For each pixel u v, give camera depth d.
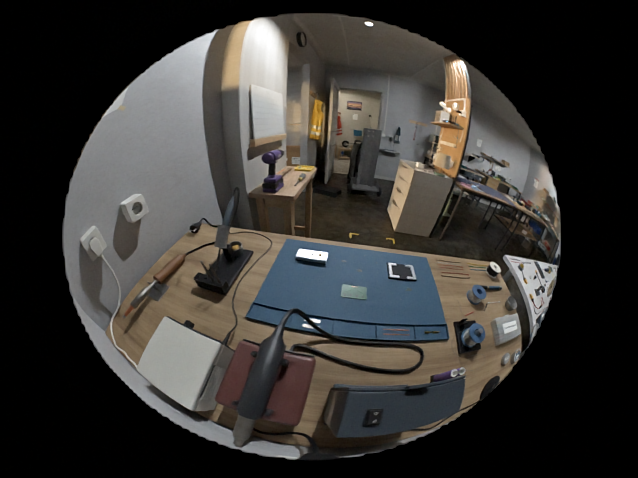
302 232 1.869
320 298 0.390
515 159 2.117
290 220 0.979
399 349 0.281
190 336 0.210
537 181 1.695
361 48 1.228
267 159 0.765
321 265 0.477
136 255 0.394
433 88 1.995
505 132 1.830
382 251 0.535
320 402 0.199
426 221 1.742
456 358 0.233
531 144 1.279
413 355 0.265
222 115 0.620
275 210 1.344
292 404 0.149
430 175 1.420
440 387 0.103
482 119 1.977
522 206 1.325
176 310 0.326
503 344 0.206
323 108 2.873
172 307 0.330
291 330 0.324
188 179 0.578
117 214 0.307
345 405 0.107
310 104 1.967
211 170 0.698
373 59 1.570
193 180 0.606
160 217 0.483
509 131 1.726
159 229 0.486
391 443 0.079
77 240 0.158
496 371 0.143
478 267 0.462
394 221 1.960
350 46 1.215
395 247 1.706
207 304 0.355
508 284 1.166
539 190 1.687
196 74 0.351
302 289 0.410
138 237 0.399
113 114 0.140
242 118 0.648
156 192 0.443
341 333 0.318
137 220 0.359
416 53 0.914
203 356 0.187
